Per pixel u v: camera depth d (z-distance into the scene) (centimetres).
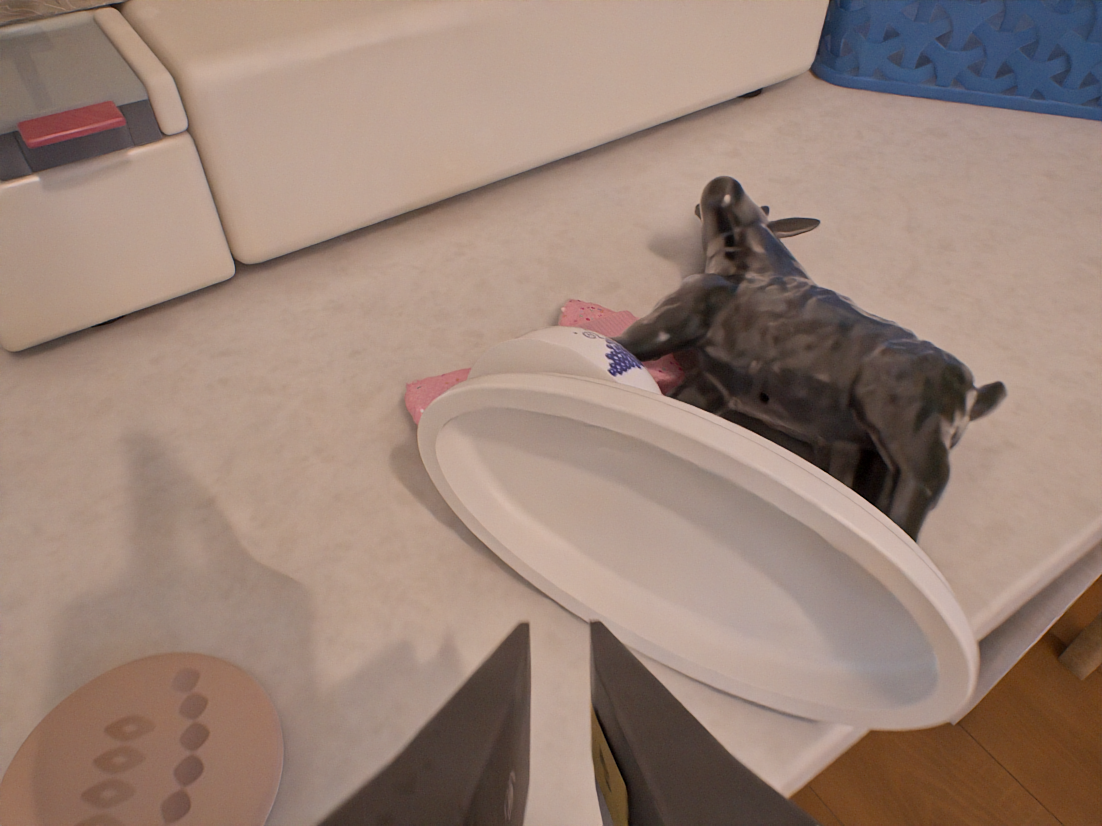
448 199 33.4
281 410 25.4
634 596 20.6
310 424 25.1
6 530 22.3
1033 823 88.0
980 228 32.6
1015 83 38.5
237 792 17.4
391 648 20.2
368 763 18.3
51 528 22.4
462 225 32.2
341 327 28.1
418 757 8.6
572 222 32.5
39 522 22.5
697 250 31.4
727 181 27.2
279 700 19.2
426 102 28.7
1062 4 35.6
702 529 18.5
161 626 20.5
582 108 32.9
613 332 25.4
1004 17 36.5
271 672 19.7
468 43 28.2
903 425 19.8
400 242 31.4
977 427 25.4
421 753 8.6
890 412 20.2
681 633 19.9
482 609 20.9
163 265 26.8
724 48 35.4
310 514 22.8
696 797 7.8
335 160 28.0
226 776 17.6
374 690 19.4
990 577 21.8
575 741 18.7
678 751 8.6
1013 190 34.5
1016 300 29.6
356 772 18.2
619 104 33.9
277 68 25.1
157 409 25.4
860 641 17.8
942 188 34.5
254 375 26.4
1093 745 93.7
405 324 28.2
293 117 26.3
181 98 24.6
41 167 23.2
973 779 90.9
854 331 22.9
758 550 18.0
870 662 17.9
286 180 27.5
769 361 22.7
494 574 21.6
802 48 38.2
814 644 18.5
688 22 33.3
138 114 23.8
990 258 31.3
